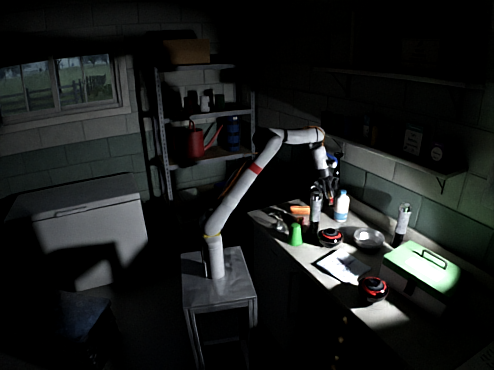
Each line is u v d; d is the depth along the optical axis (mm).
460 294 1040
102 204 2184
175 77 2705
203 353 1738
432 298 1030
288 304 1561
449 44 1099
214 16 2654
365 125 1535
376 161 1642
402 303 1124
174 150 2858
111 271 2412
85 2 2094
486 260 1127
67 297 1853
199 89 2858
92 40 2230
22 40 1960
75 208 2083
